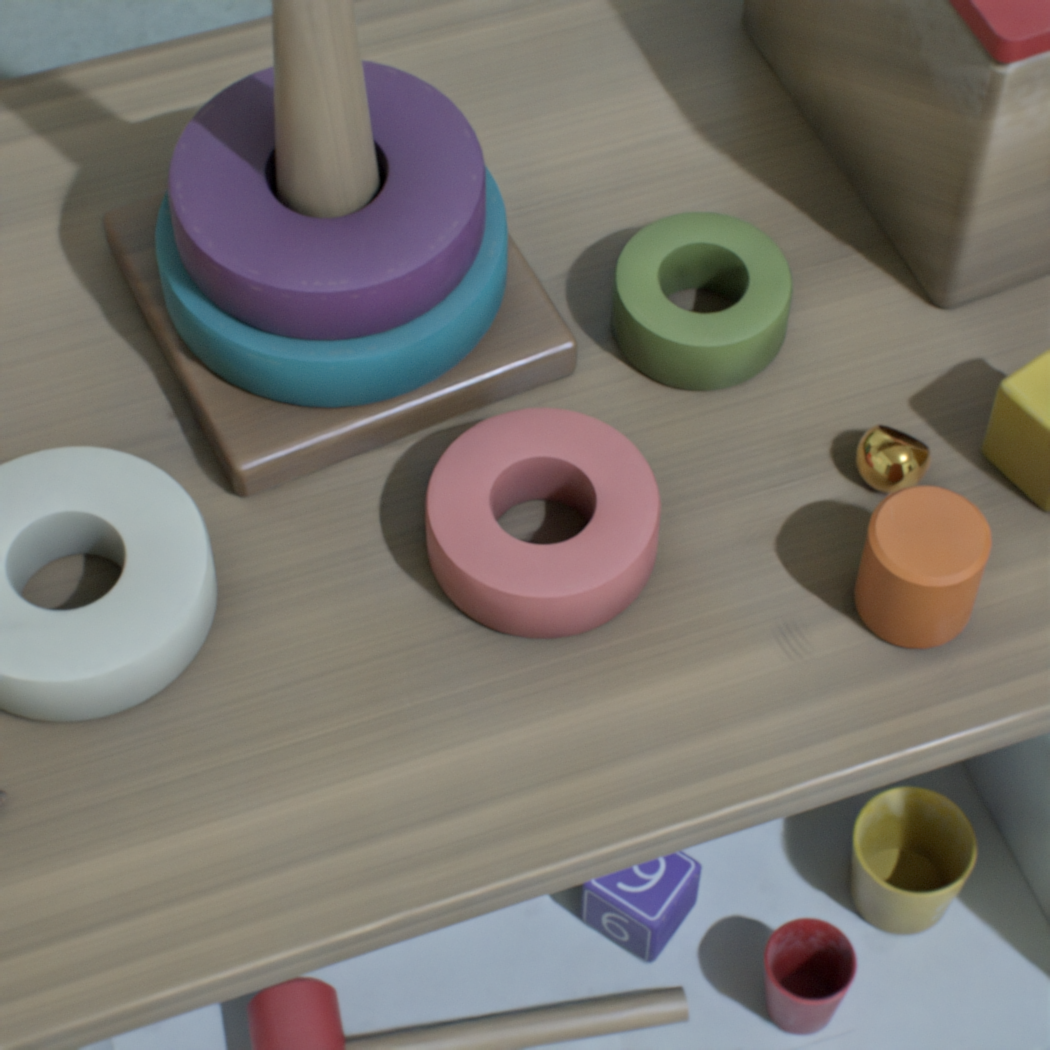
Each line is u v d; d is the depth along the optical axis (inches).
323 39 28.25
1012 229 32.00
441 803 28.78
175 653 29.23
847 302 33.11
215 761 29.08
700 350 31.46
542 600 29.26
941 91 30.69
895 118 32.18
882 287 33.26
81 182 34.24
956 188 31.20
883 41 31.75
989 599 30.44
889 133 32.50
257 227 30.17
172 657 29.22
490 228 31.54
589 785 28.93
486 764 29.08
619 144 34.72
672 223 32.54
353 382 30.68
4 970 27.56
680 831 28.73
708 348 31.43
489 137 34.78
